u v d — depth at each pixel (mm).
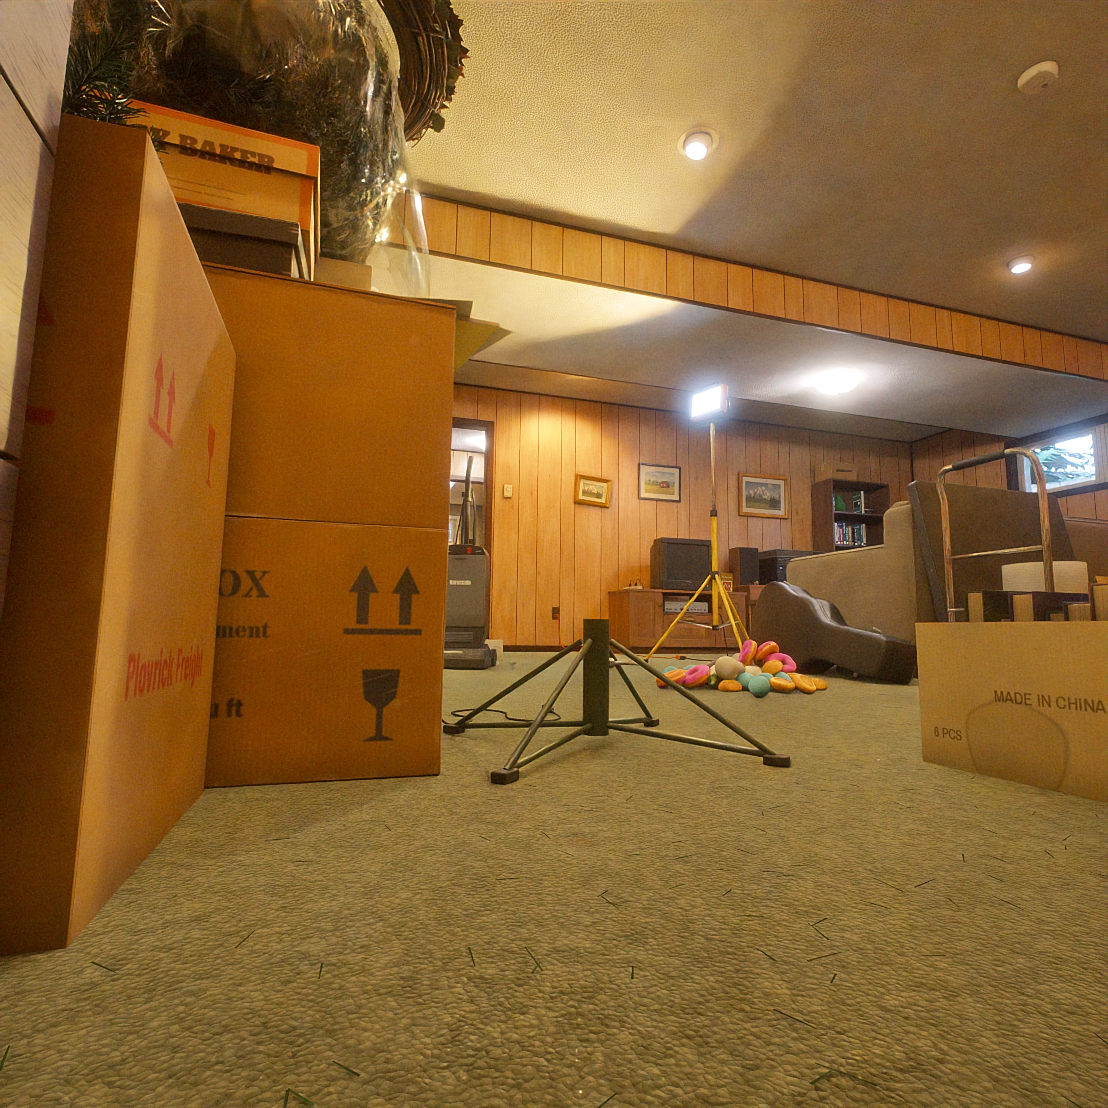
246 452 770
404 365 844
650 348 4365
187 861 493
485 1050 275
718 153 3011
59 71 374
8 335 334
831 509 6627
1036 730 780
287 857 504
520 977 334
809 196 3298
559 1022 296
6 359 334
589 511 6100
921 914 415
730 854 524
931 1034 290
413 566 812
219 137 804
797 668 2938
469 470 3393
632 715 1401
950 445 6951
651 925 395
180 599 561
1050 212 3398
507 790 726
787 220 3491
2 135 319
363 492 809
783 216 3458
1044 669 775
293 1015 298
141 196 413
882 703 1717
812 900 435
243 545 754
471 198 3346
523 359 4567
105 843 410
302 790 714
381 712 782
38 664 368
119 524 405
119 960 346
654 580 5787
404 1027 290
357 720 772
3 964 340
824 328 4042
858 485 6895
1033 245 3686
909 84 2622
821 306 4057
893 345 4274
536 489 5959
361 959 350
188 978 329
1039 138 2896
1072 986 332
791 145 2956
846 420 6721
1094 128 2835
